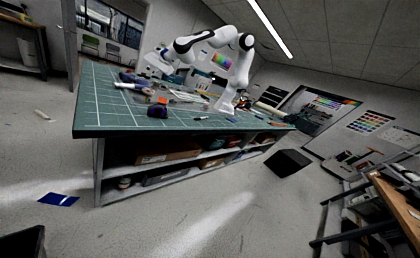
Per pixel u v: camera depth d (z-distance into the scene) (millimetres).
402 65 2040
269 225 1146
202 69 3400
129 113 498
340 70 3108
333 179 2696
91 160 1074
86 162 1043
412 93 2630
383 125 2888
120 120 434
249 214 1171
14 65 1758
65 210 740
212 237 894
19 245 437
